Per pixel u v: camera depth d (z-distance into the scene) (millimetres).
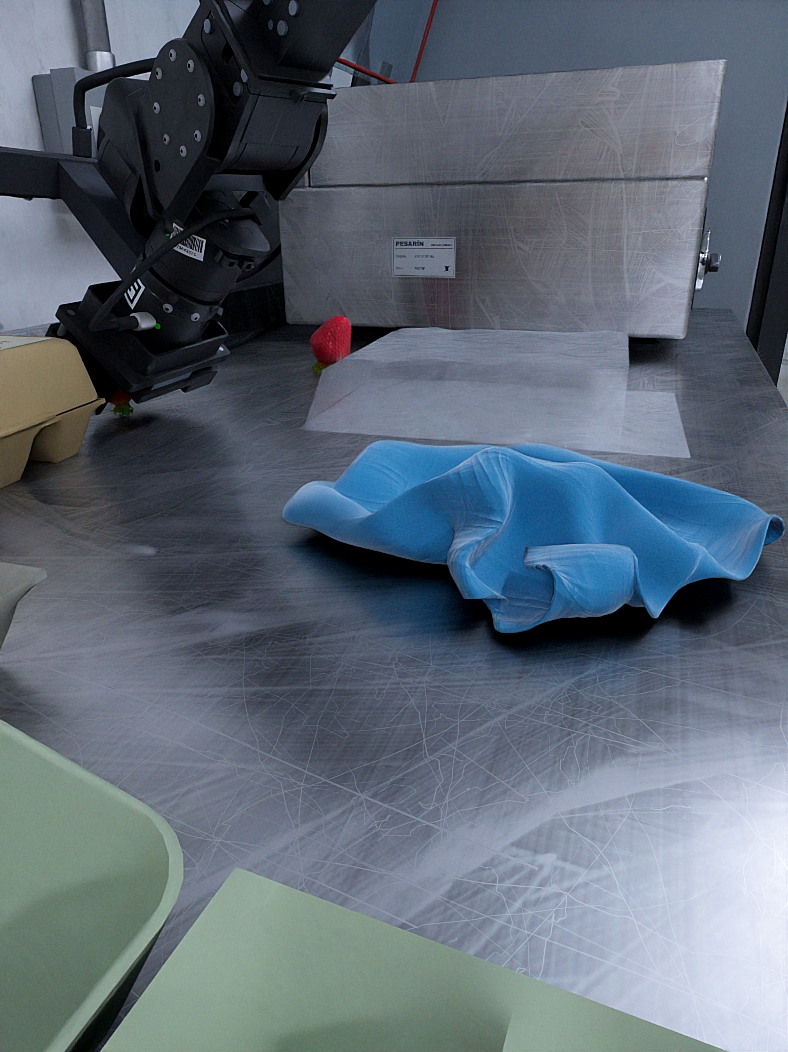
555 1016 102
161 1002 106
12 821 142
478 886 159
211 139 356
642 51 1007
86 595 282
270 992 119
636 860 164
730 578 262
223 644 249
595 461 353
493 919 151
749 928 148
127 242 471
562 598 241
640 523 270
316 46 343
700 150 647
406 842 170
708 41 979
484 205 725
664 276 695
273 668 235
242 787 187
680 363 682
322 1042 118
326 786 187
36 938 139
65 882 141
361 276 795
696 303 1104
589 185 687
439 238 751
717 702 216
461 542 267
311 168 768
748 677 227
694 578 262
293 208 791
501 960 143
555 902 155
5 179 444
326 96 364
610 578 245
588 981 139
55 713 216
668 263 689
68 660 241
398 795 184
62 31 613
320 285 814
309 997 118
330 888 159
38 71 596
